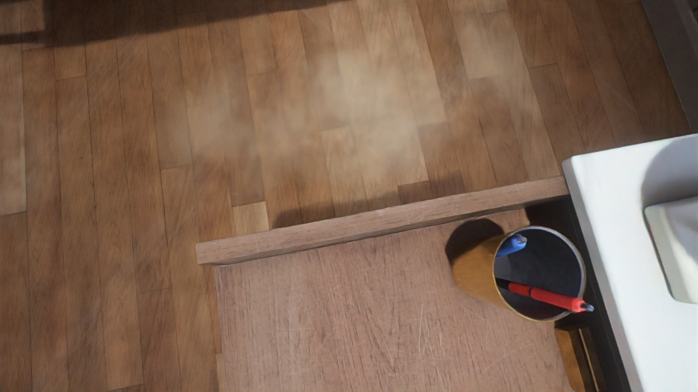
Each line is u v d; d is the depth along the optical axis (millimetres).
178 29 1490
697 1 1332
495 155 1399
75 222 1340
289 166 1385
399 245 400
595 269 303
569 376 372
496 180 1380
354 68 1463
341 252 398
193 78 1450
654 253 291
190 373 1247
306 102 1434
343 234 312
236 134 1408
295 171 1382
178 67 1459
